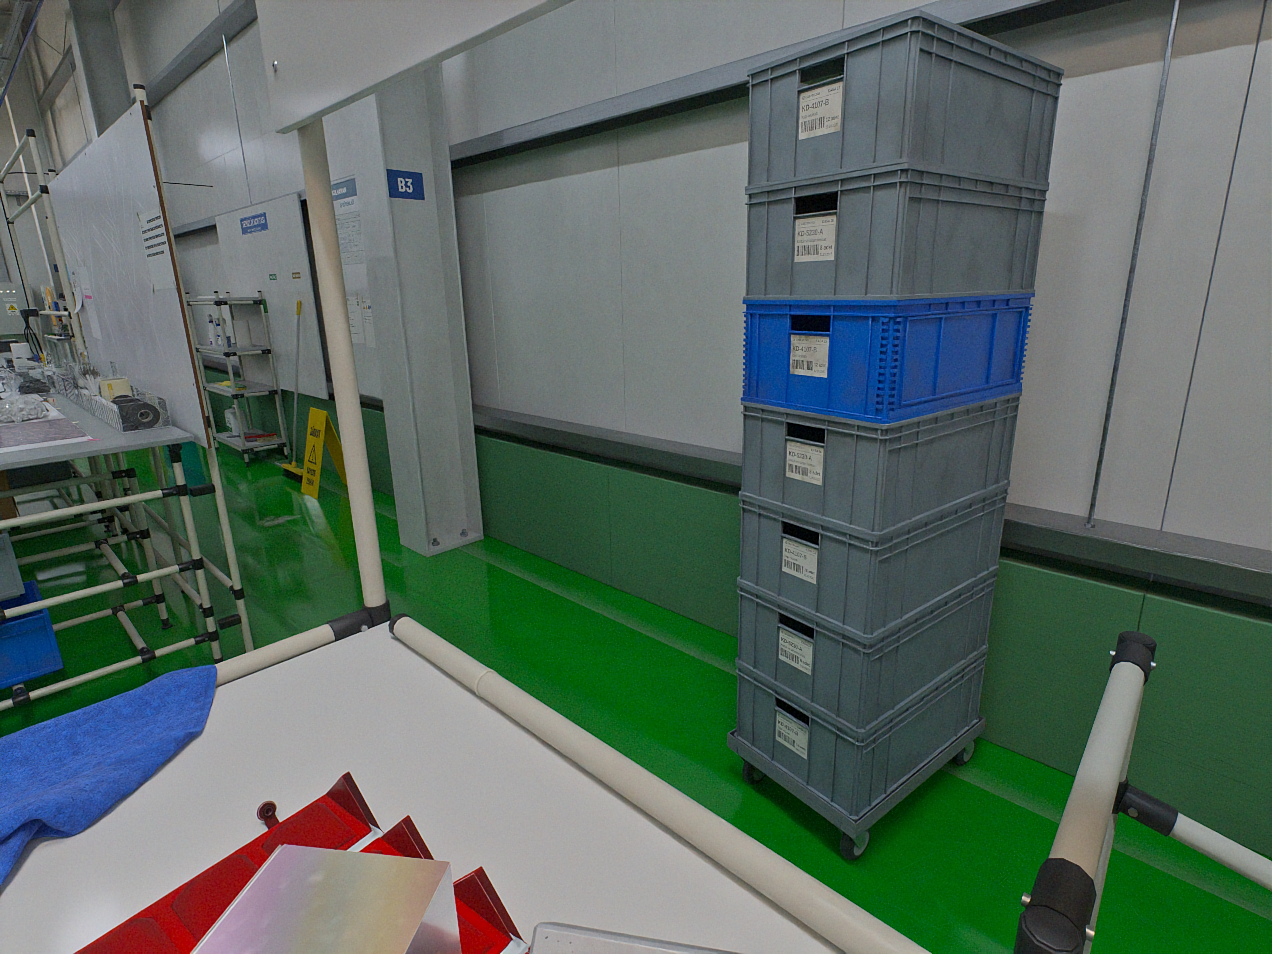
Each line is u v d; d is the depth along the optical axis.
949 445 1.483
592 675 2.447
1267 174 1.469
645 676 2.433
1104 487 1.802
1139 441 1.728
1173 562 1.600
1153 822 0.744
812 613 1.536
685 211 2.569
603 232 2.891
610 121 2.728
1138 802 0.753
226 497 4.705
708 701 2.279
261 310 5.414
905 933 1.453
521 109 3.091
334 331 0.779
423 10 0.505
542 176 3.086
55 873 0.508
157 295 2.314
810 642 1.566
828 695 1.551
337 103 0.628
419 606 3.012
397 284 3.196
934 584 1.572
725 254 2.483
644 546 2.947
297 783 0.596
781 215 1.416
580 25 2.741
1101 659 1.786
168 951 0.435
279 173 5.123
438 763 0.617
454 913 0.366
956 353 1.424
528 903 0.474
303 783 0.595
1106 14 1.600
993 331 1.502
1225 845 0.710
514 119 3.138
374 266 3.304
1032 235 1.531
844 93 1.246
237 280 5.764
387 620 0.887
